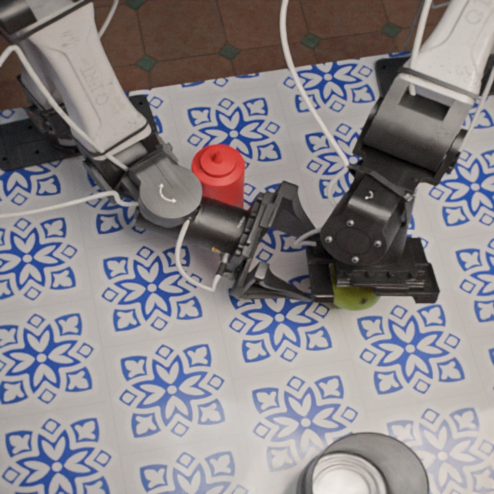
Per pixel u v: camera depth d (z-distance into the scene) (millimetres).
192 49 2100
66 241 1041
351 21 2135
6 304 1011
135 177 805
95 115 804
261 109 1111
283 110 1111
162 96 1117
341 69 1135
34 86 912
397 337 1001
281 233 1048
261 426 962
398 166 740
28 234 1044
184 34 2115
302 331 1003
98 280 1023
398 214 730
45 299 1013
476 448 956
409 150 715
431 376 985
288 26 2128
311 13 2143
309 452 952
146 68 2079
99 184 882
